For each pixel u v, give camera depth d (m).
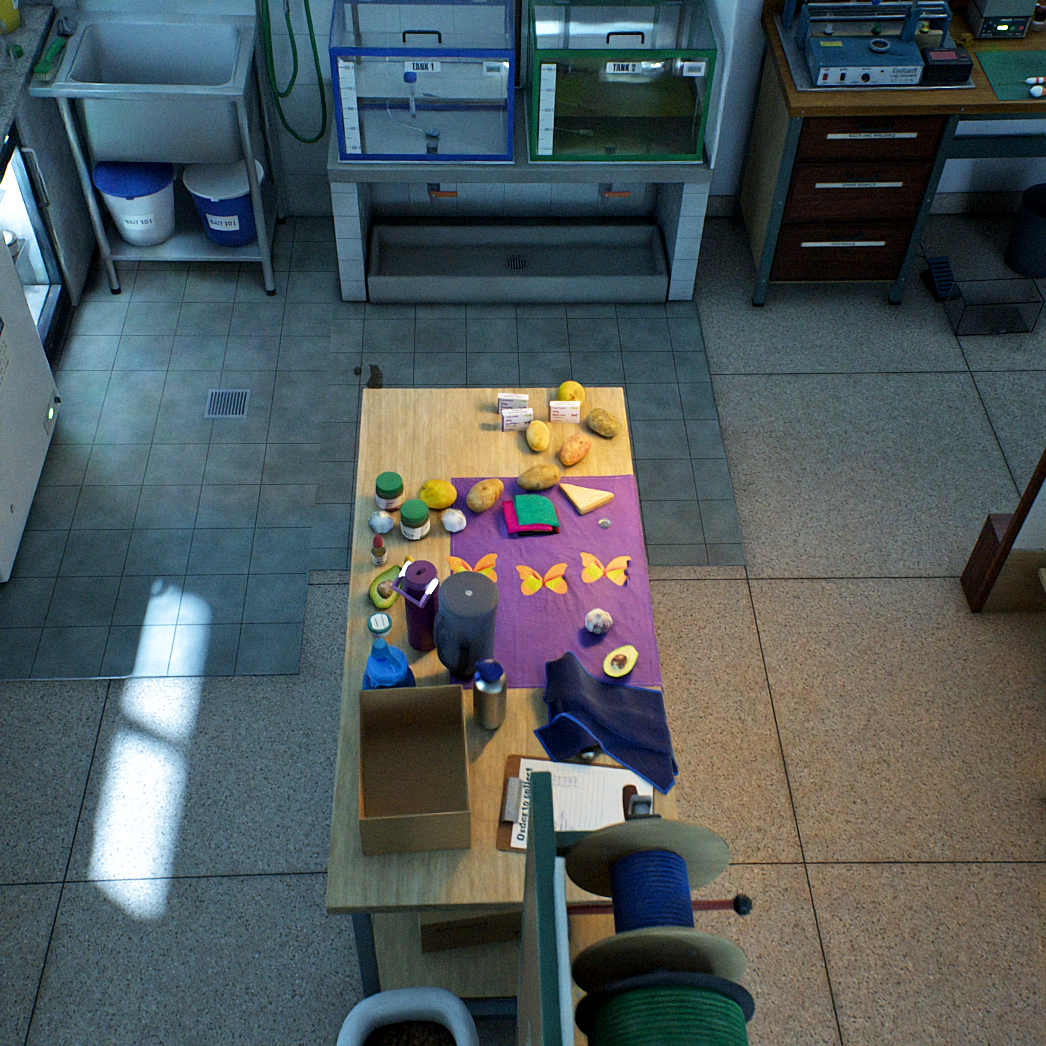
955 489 4.521
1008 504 4.479
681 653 4.023
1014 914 3.486
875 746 3.817
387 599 3.025
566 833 2.010
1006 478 4.562
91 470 4.484
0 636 4.009
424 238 5.295
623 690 2.886
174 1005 3.275
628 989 1.739
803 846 3.597
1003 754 3.812
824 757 3.787
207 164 4.954
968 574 4.176
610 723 2.797
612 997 1.755
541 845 1.799
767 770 3.753
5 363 4.091
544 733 2.814
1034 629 4.121
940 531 4.389
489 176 4.704
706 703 3.902
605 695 2.865
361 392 4.780
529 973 1.992
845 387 4.863
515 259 5.276
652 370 4.899
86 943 3.377
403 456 3.371
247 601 4.117
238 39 4.800
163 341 4.942
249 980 3.317
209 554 4.244
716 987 1.742
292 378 4.822
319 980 3.320
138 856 3.536
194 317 5.040
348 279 5.053
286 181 5.375
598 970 1.844
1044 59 4.690
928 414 4.773
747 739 3.821
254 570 4.203
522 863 2.612
